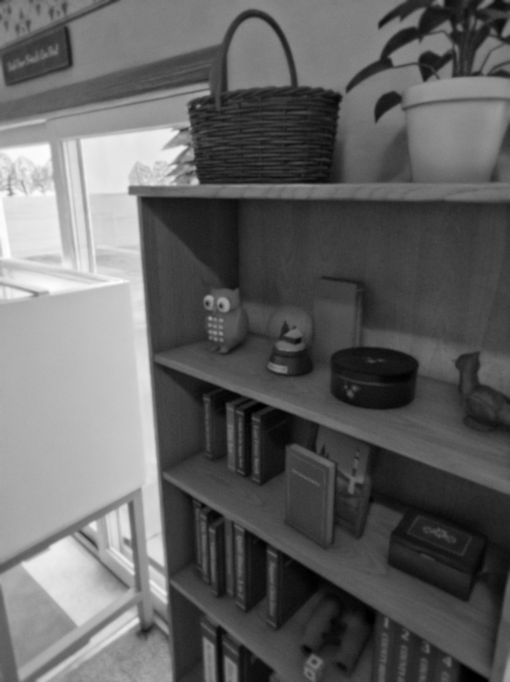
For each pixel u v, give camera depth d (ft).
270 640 3.665
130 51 4.590
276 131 2.686
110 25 4.699
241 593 3.857
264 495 3.618
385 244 3.177
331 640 3.519
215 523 3.890
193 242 3.702
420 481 3.400
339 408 2.740
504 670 2.254
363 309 3.397
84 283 5.758
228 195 2.693
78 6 4.965
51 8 5.291
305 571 3.882
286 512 3.280
